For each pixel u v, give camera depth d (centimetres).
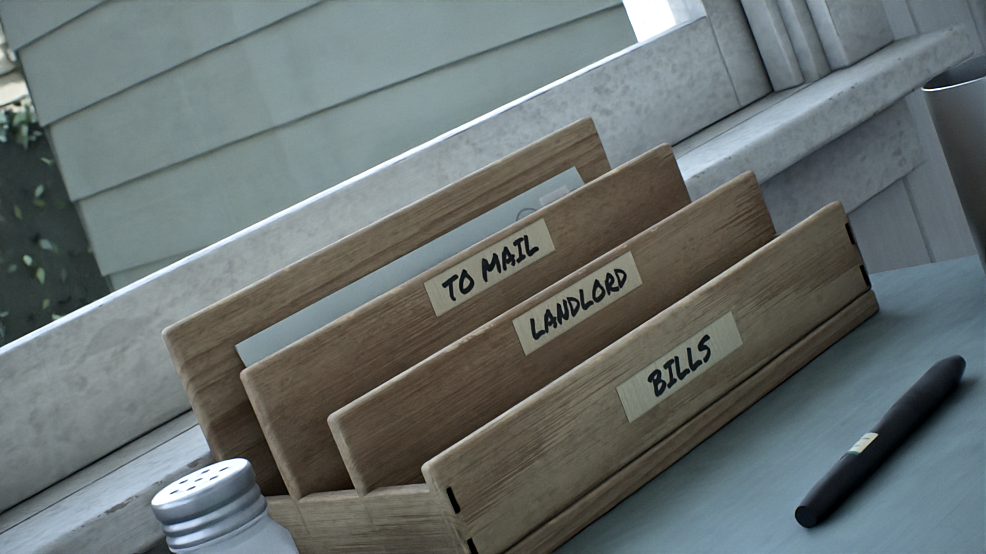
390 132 205.0
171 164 237.8
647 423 79.2
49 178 495.2
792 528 66.4
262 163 223.7
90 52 240.8
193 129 230.6
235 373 82.7
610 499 77.1
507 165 95.3
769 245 86.4
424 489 72.0
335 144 212.5
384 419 75.9
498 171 94.8
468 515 72.0
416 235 90.7
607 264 85.5
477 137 111.2
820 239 88.8
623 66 120.5
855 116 117.7
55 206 495.3
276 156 221.2
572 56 181.9
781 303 86.1
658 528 72.4
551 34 182.9
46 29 245.6
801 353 86.6
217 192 232.4
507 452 73.7
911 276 95.3
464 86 194.2
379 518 74.7
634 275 86.6
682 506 73.9
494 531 72.7
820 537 64.3
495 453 73.3
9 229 485.1
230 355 82.6
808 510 65.4
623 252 86.4
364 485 74.8
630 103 120.5
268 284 84.5
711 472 76.7
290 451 78.4
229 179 229.6
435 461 71.4
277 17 210.5
